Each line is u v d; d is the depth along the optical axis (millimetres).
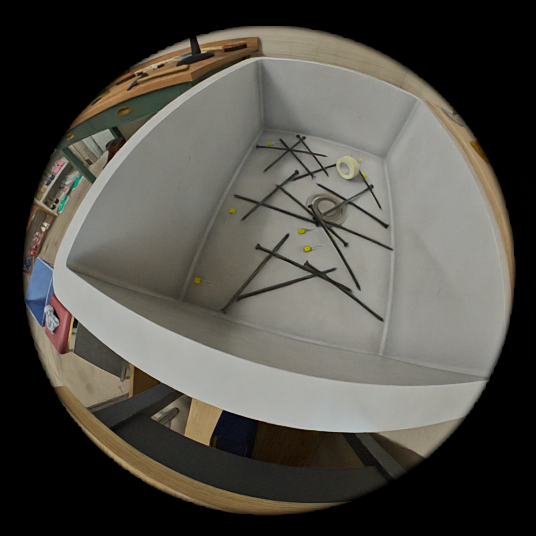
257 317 302
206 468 146
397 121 288
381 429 59
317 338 290
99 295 82
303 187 379
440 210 194
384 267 324
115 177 120
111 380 809
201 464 151
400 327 248
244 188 380
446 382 68
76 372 791
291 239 342
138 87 296
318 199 369
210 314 294
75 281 84
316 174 392
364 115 316
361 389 68
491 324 84
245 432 330
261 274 323
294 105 355
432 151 201
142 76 302
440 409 57
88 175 913
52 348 823
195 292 315
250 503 77
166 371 71
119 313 79
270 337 213
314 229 348
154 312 108
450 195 169
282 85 303
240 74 220
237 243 341
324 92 294
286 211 352
